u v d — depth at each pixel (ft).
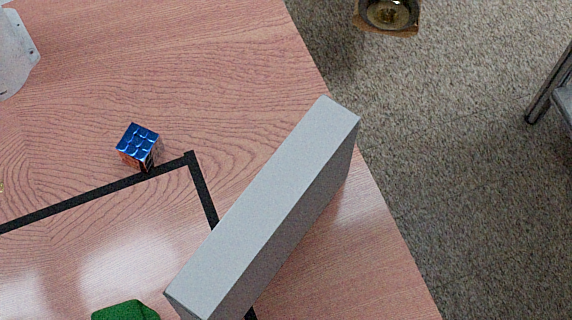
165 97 3.922
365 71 6.798
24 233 3.552
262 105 3.905
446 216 6.141
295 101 3.918
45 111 3.878
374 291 3.445
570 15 7.178
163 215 3.611
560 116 5.905
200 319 2.674
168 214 3.614
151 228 3.578
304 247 3.544
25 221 3.581
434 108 6.626
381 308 3.407
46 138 3.801
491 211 6.165
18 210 3.609
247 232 2.797
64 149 3.772
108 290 3.428
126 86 3.953
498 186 6.274
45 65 4.016
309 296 3.432
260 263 2.942
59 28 4.136
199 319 2.666
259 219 2.823
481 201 6.207
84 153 3.763
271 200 2.860
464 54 6.910
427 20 7.089
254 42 4.093
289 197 2.868
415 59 6.871
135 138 3.597
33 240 3.536
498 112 6.618
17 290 3.414
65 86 3.952
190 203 3.642
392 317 3.387
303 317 3.385
